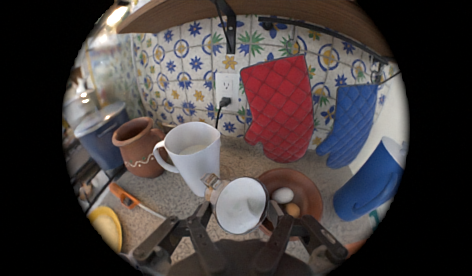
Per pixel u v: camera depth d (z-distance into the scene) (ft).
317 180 0.962
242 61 0.861
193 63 0.957
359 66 0.550
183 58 0.944
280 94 0.686
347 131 0.670
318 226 0.179
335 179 0.929
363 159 1.013
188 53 0.907
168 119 1.471
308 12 0.399
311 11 0.374
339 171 1.008
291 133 0.827
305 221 0.217
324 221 0.592
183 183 0.950
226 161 1.219
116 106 0.908
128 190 0.747
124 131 0.768
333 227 0.518
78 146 0.955
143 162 0.718
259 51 0.782
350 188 0.564
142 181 0.877
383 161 0.319
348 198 0.541
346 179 0.893
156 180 0.925
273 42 0.713
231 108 1.132
